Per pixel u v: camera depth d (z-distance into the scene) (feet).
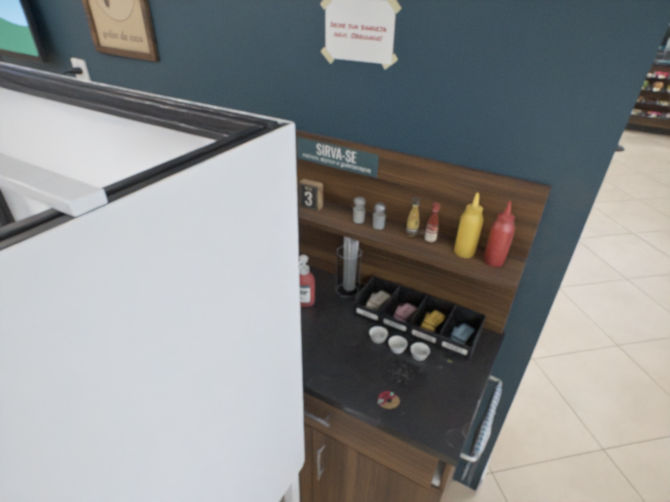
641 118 20.742
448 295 4.704
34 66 6.587
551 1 3.069
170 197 1.591
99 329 1.489
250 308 2.307
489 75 3.502
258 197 2.070
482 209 3.787
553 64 3.245
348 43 3.958
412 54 3.725
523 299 4.340
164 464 2.052
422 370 4.163
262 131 2.033
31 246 1.202
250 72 4.658
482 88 3.577
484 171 3.876
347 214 4.649
